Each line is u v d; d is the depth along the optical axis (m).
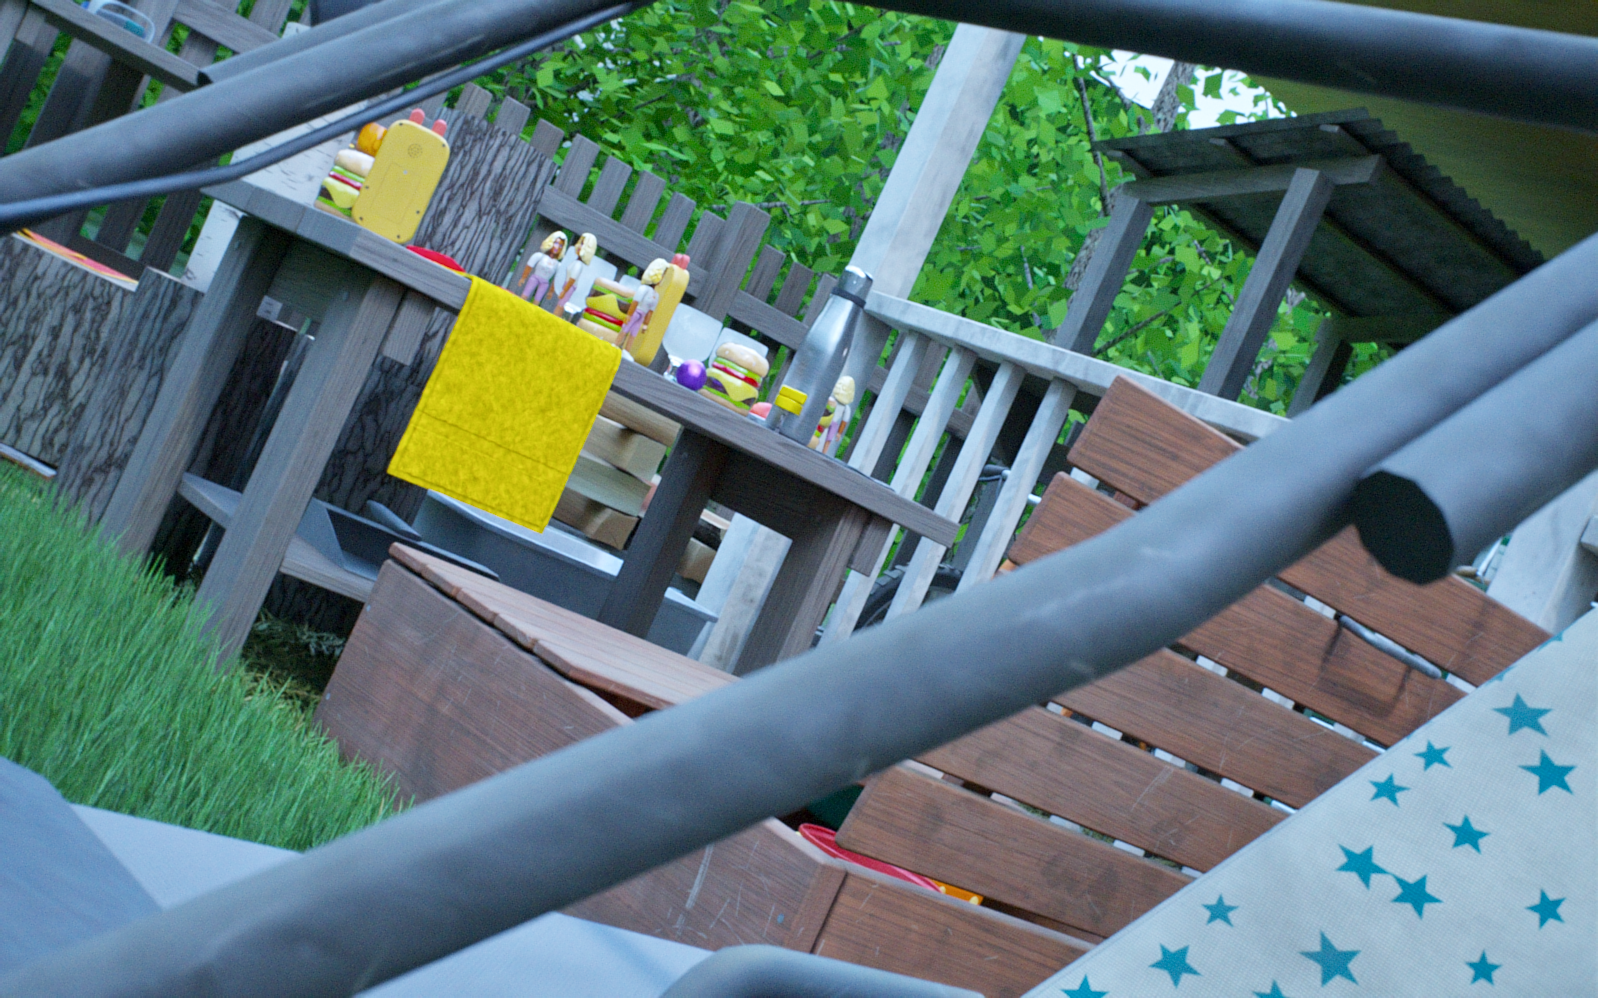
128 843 0.685
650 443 5.532
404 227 2.598
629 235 6.290
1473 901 1.510
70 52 5.308
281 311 5.639
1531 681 1.571
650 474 5.556
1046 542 1.734
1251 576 0.356
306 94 0.707
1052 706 3.176
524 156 3.268
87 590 2.176
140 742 1.780
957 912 1.877
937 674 0.328
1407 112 7.157
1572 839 1.506
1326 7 0.564
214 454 3.067
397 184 2.593
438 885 0.297
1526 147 6.943
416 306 2.576
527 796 0.306
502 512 2.683
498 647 2.239
